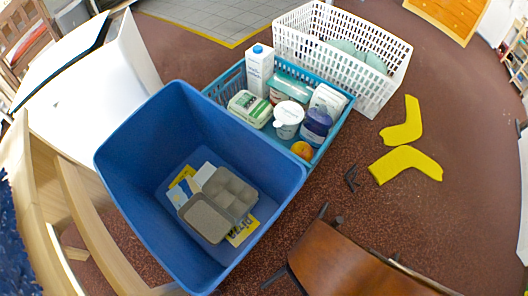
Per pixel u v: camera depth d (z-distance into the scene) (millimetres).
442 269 497
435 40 1242
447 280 472
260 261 549
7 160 137
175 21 1161
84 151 527
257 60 623
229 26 1093
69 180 280
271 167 459
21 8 271
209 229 561
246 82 782
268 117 709
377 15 1300
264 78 696
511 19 1000
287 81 687
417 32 1253
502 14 1103
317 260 253
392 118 797
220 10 1210
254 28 1079
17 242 80
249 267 539
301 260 279
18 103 242
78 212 241
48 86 290
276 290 508
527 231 398
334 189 653
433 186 653
